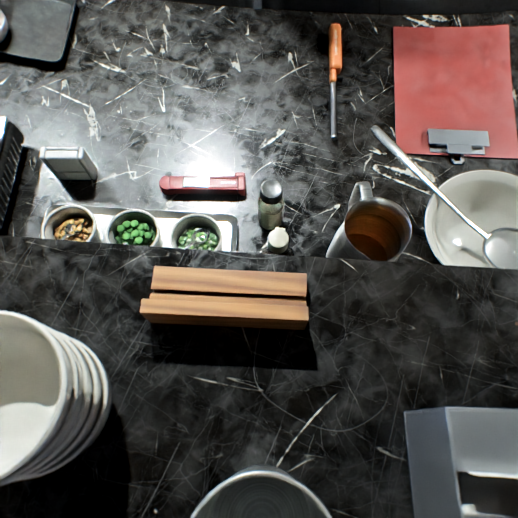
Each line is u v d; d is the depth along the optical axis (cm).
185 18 88.7
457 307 45.6
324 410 41.9
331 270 46.9
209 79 83.6
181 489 39.4
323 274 46.7
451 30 87.8
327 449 40.7
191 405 41.9
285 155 78.0
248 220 73.5
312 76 84.2
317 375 43.0
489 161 77.9
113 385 42.5
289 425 41.4
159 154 77.7
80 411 31.9
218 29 87.9
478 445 31.6
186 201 74.6
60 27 86.5
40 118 79.9
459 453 31.4
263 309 40.9
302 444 40.8
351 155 78.1
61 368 29.2
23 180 75.5
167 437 40.9
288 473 40.0
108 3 89.5
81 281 46.1
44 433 27.8
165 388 42.4
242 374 42.9
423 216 74.1
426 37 87.2
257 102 81.9
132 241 67.8
